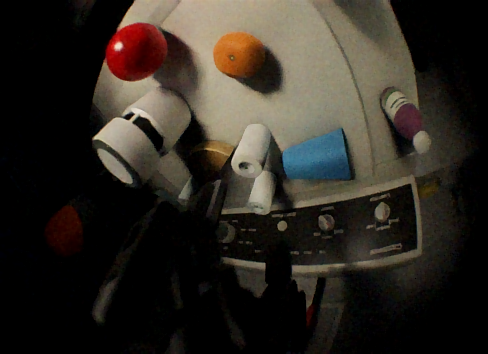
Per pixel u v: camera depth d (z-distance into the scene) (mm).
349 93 169
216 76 227
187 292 71
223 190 108
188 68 230
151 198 701
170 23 178
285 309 69
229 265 65
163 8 160
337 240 280
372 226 235
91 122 498
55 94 546
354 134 205
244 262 412
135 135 195
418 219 154
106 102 384
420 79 241
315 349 181
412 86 114
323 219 300
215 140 322
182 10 160
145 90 287
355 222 269
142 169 203
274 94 217
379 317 142
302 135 246
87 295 594
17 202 193
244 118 265
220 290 53
